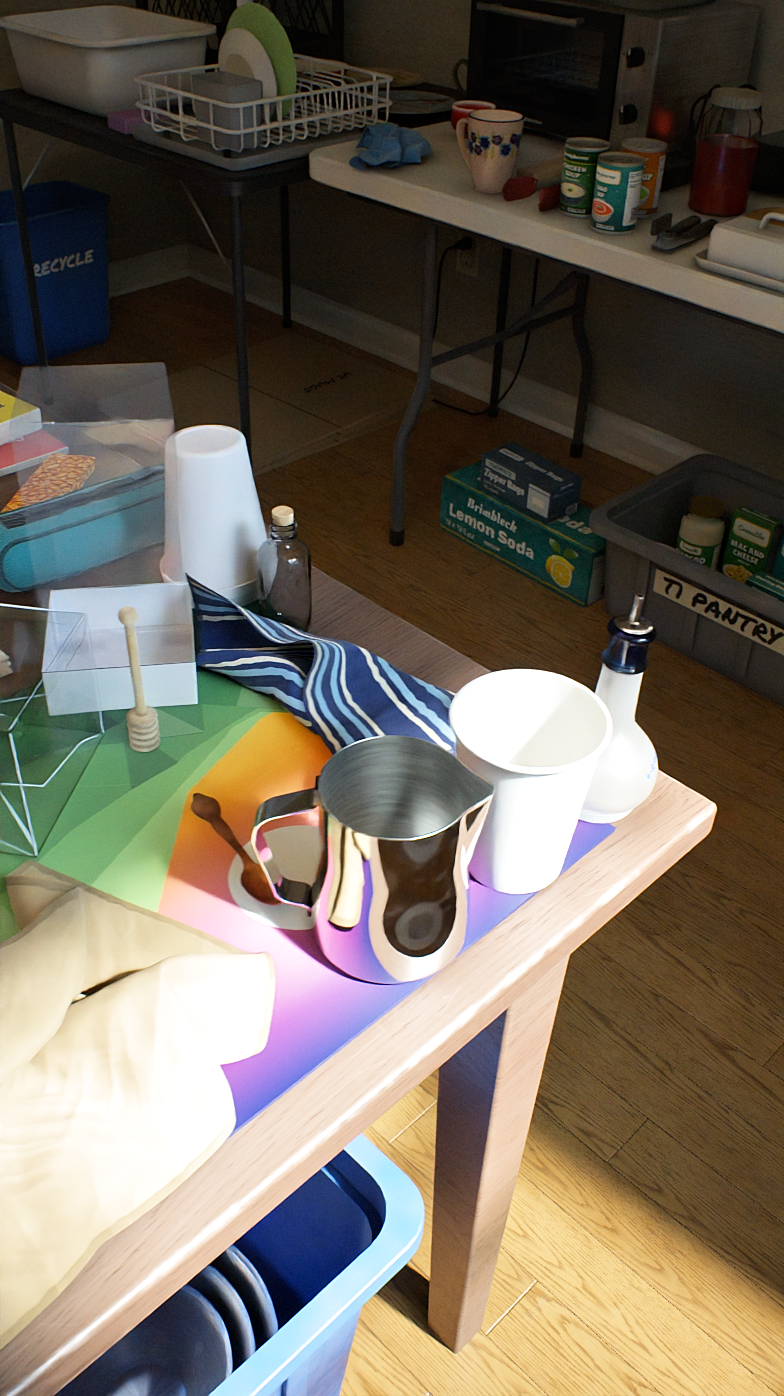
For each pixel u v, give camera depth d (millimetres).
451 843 609
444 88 2699
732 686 2134
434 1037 634
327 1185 1001
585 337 2617
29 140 3188
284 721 833
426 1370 1207
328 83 2504
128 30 2625
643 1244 1318
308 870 723
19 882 671
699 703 2092
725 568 2338
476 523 2445
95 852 729
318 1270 1080
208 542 903
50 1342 505
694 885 1750
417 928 630
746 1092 1476
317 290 3367
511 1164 1028
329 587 975
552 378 2896
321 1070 616
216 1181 566
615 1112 1449
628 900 743
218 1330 1146
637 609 698
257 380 3056
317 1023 635
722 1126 1437
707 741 2011
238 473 891
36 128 2435
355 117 2386
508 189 1881
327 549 2461
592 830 757
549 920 701
